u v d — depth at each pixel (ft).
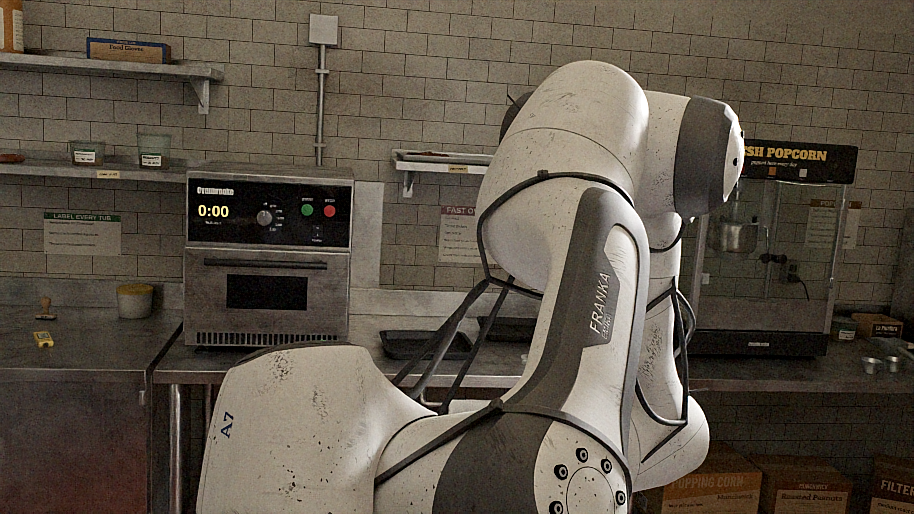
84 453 7.321
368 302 9.692
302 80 9.208
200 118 9.118
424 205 9.675
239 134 9.212
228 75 9.080
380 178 9.539
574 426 1.205
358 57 9.255
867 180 10.481
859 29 10.094
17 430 7.195
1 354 7.350
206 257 7.344
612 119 1.836
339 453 1.237
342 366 1.296
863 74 10.210
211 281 7.389
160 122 9.062
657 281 2.499
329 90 9.272
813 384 8.216
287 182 7.492
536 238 1.581
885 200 10.570
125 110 8.984
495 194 1.760
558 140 1.769
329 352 1.293
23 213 9.018
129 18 8.821
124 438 7.351
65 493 7.361
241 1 8.961
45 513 7.366
